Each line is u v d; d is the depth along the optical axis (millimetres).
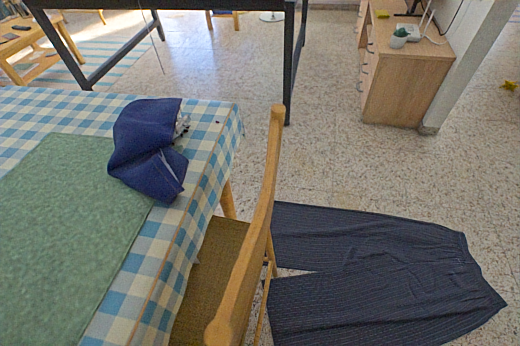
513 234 1245
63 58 1734
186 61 2494
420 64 1428
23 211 553
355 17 2971
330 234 1284
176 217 530
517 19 2742
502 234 1248
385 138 1701
